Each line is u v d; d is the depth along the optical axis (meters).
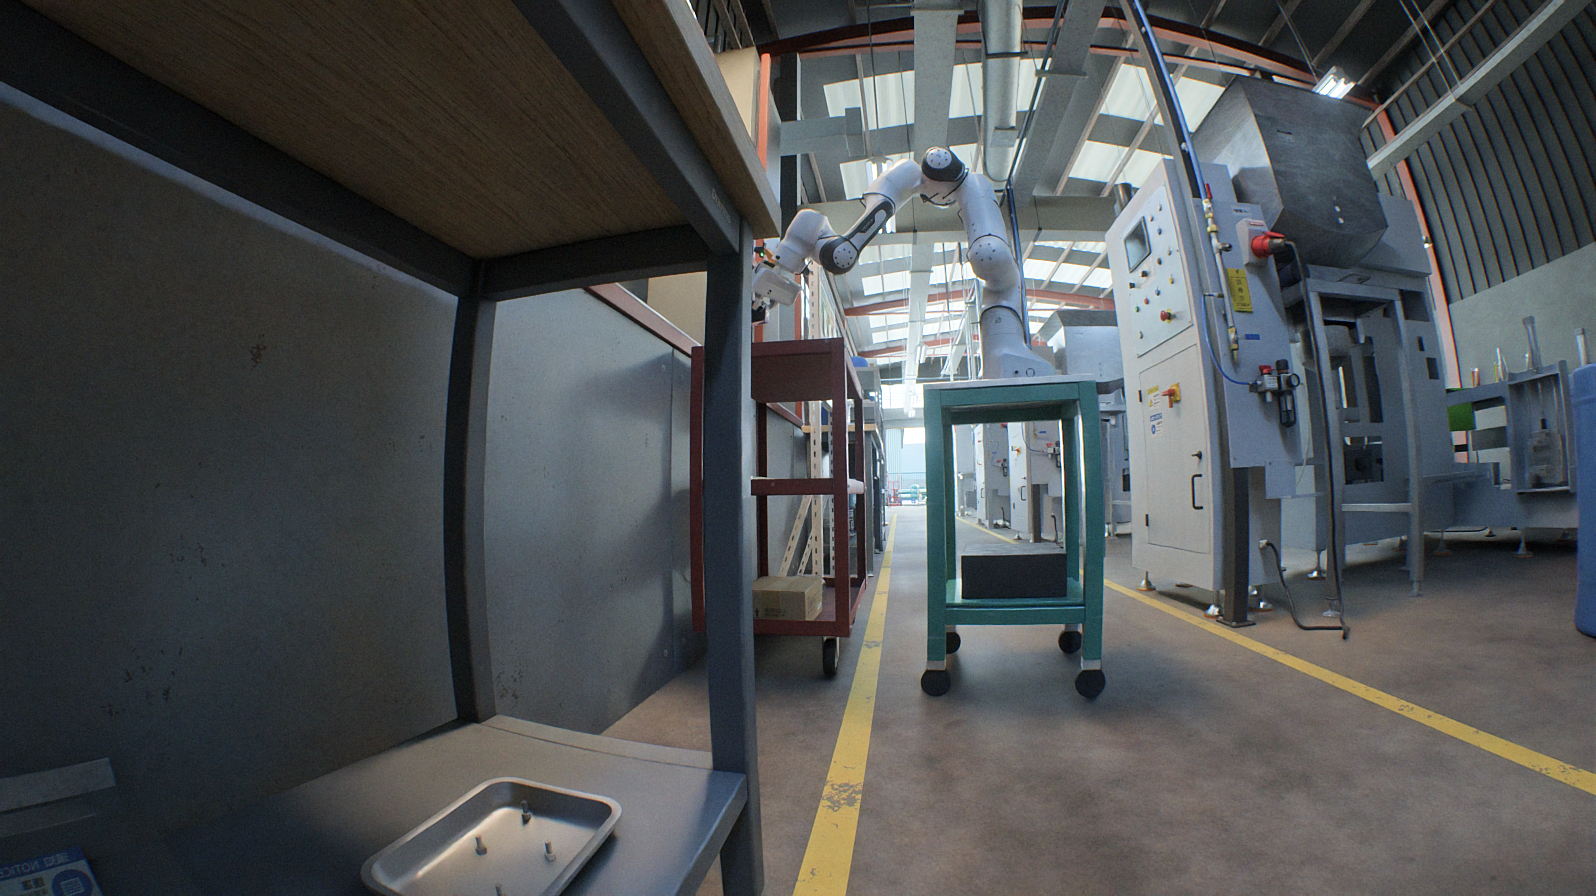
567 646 0.864
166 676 0.218
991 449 6.477
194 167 0.211
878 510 4.220
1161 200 1.724
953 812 0.674
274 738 0.314
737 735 0.473
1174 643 1.332
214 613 0.282
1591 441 0.442
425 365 0.582
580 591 0.924
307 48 0.203
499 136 0.354
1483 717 0.431
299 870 0.195
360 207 0.388
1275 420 1.425
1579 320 1.896
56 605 0.125
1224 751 0.693
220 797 0.233
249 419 0.339
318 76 0.231
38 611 0.107
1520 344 2.820
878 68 6.325
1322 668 0.902
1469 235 3.381
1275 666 0.997
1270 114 1.399
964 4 5.227
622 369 1.122
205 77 0.176
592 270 0.549
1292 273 1.421
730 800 0.417
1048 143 3.800
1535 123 1.856
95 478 0.177
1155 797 0.617
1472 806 0.280
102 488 0.184
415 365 0.565
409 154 0.348
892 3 5.054
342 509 0.450
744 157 0.430
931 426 1.211
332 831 0.252
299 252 0.384
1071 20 2.499
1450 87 2.957
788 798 0.736
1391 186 4.589
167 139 0.176
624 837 0.344
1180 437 1.765
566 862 0.298
